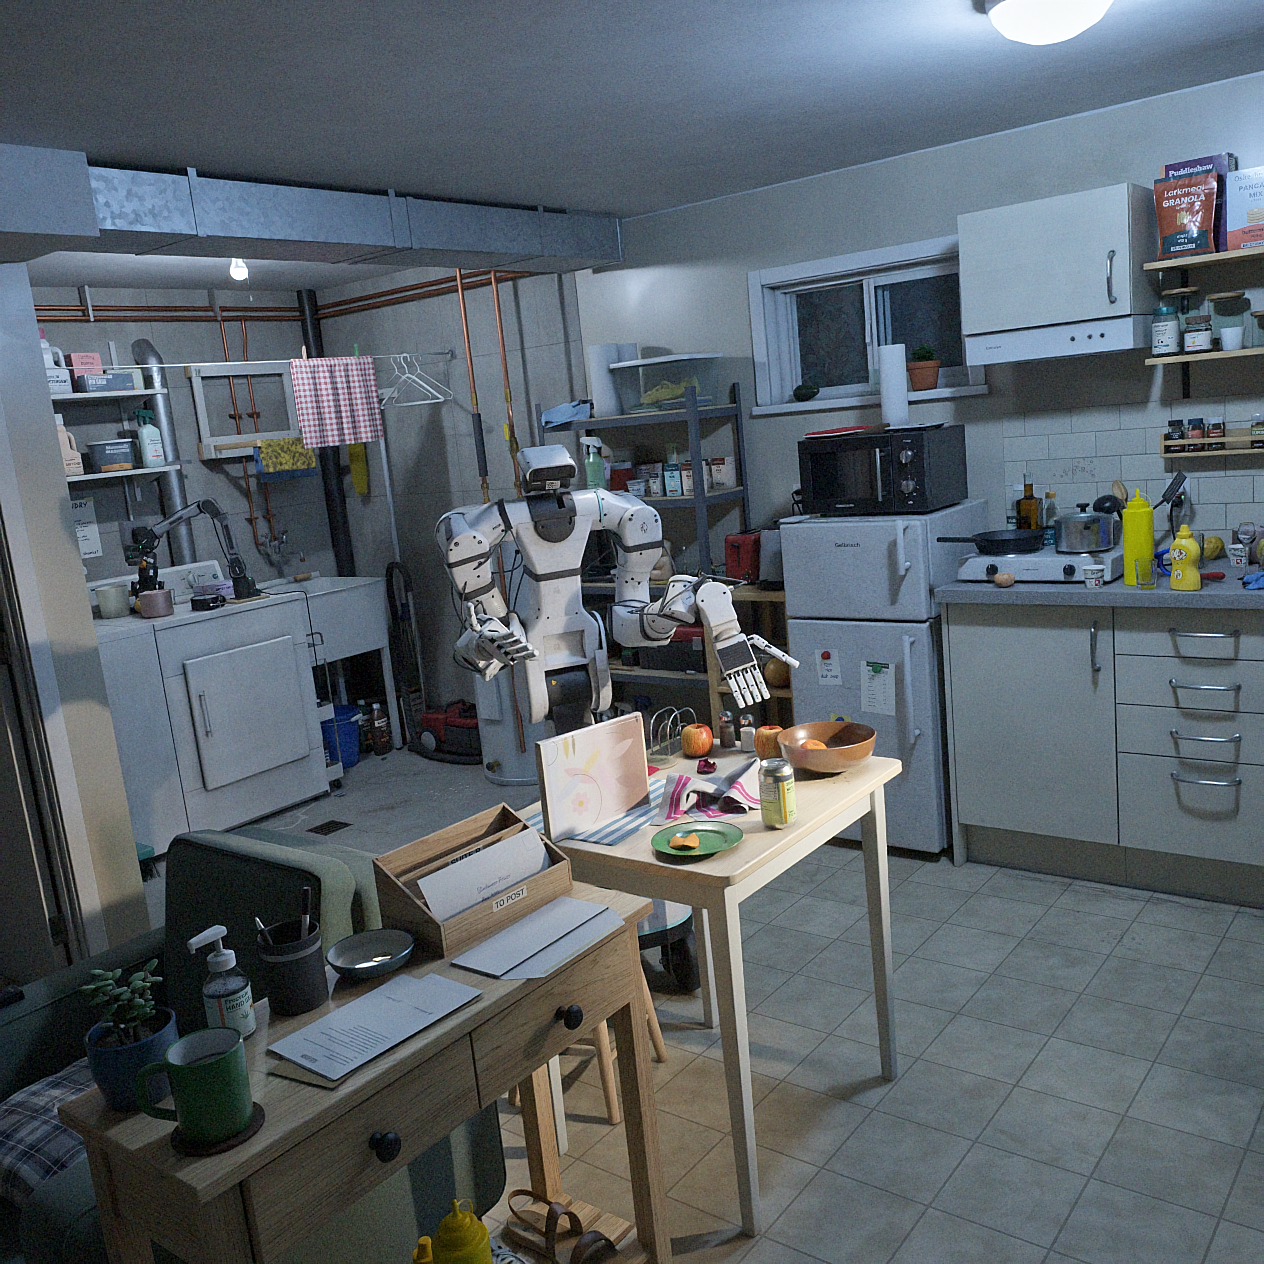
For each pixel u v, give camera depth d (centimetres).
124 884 346.2
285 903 199.9
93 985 133.1
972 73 300.8
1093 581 330.7
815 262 424.0
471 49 241.0
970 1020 285.6
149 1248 143.1
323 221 350.0
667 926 299.2
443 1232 160.8
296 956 152.7
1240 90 334.6
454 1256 159.1
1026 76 309.5
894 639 371.2
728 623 269.2
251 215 330.8
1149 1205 217.0
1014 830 361.1
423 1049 143.3
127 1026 133.8
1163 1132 237.1
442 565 579.9
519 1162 248.6
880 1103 256.2
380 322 571.1
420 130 301.3
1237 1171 223.6
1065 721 344.2
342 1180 134.8
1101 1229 212.2
